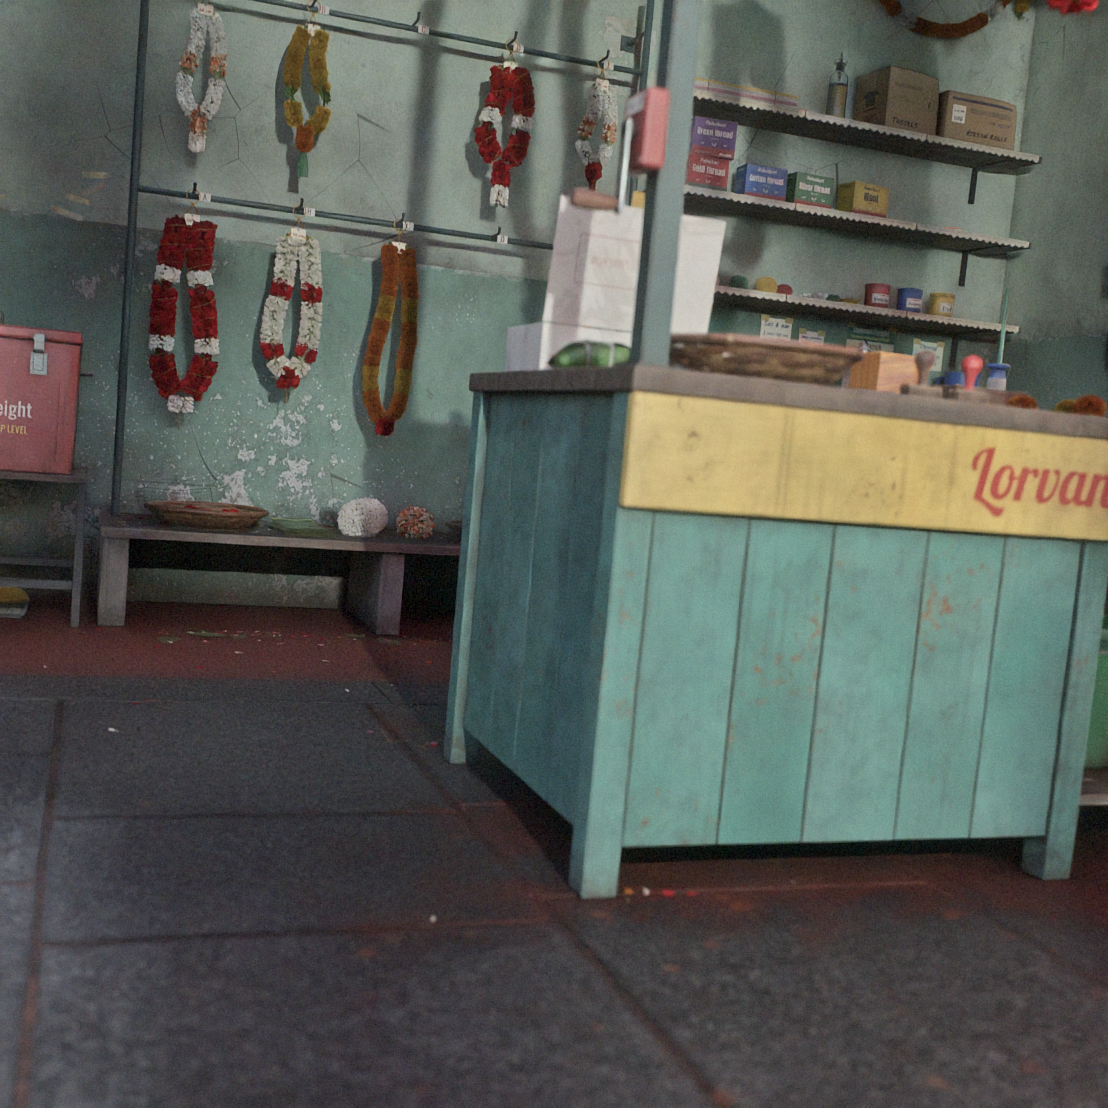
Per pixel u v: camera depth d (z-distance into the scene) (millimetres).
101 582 3491
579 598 1875
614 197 1683
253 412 4040
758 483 1756
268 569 4111
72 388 3408
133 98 3822
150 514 3956
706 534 1764
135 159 3674
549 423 2039
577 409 1925
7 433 3366
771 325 4597
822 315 4661
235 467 4041
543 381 2009
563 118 4261
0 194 3734
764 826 1848
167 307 3684
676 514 1746
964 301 4853
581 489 1891
